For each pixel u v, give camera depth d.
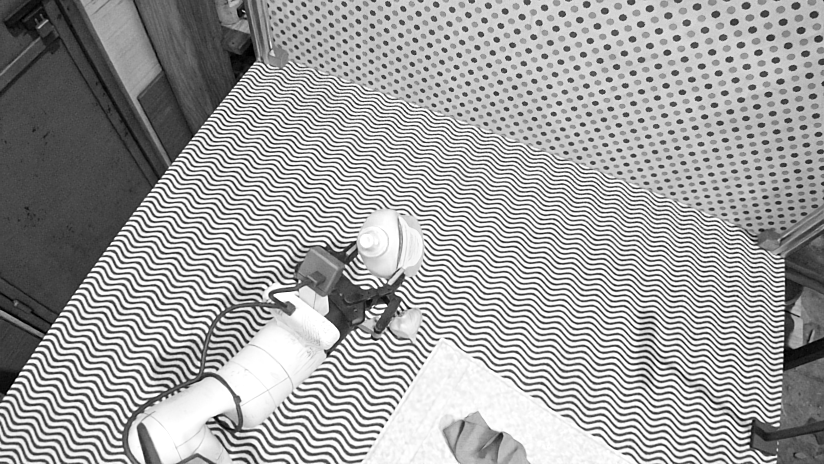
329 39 1.161
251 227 1.034
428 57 1.094
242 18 1.486
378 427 0.866
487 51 1.020
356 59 1.183
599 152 1.135
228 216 1.042
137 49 1.537
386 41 1.101
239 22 1.480
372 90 1.250
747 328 1.018
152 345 0.898
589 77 0.976
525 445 0.867
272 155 1.127
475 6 0.941
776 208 1.049
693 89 0.900
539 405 0.904
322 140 1.160
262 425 0.850
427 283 1.007
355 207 1.079
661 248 1.097
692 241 1.114
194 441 0.408
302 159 1.129
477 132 1.212
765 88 0.833
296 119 1.184
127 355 0.884
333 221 1.058
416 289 0.998
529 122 1.142
